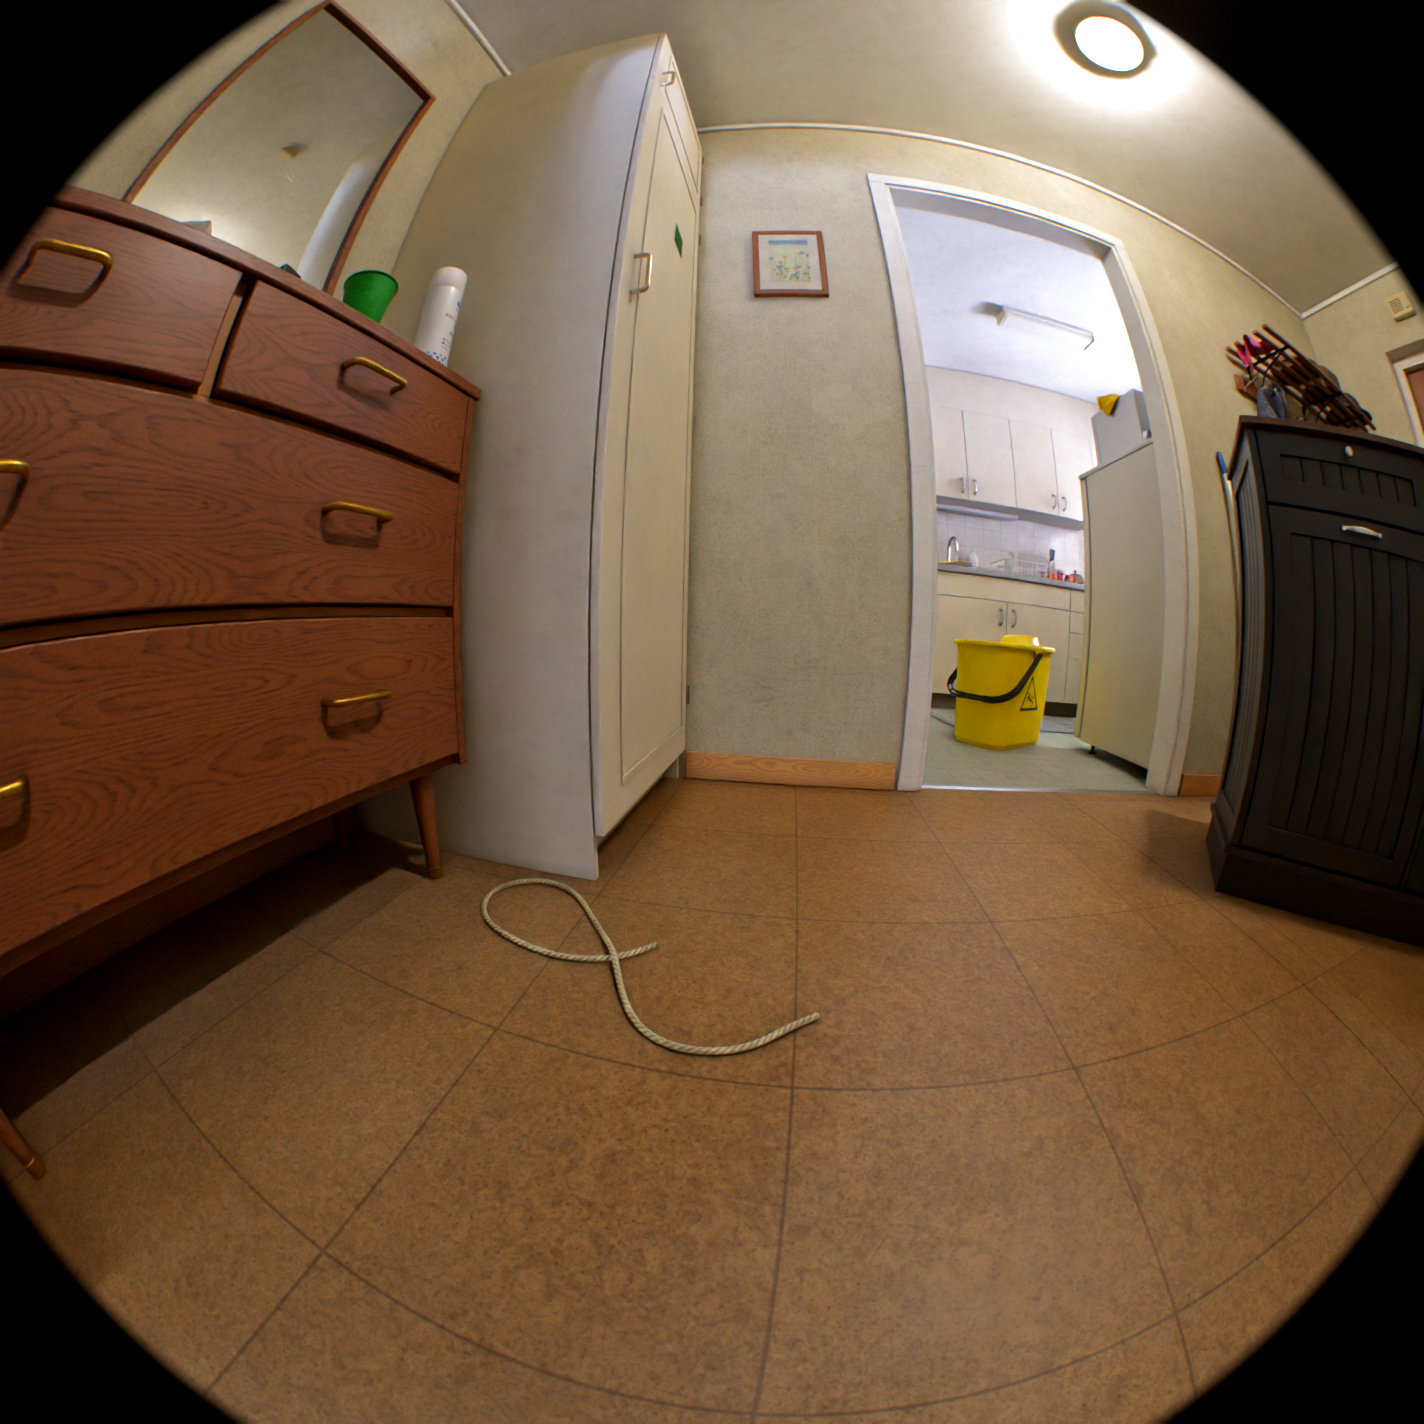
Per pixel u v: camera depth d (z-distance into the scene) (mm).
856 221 898
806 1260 180
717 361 1091
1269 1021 209
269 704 348
